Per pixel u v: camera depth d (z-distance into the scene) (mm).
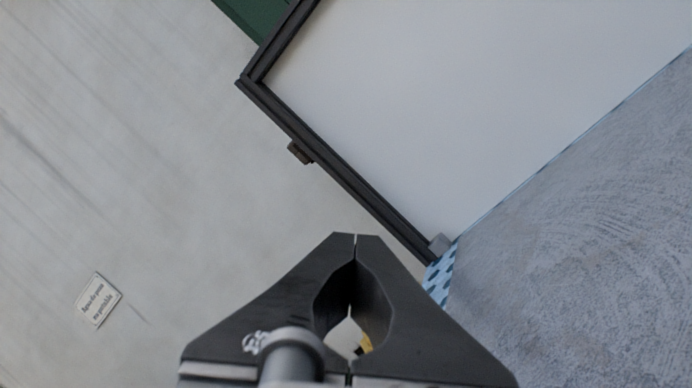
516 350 578
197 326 2099
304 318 136
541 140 1017
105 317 2267
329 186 1649
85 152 1930
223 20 1547
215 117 1689
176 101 1714
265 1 1430
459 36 993
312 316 138
